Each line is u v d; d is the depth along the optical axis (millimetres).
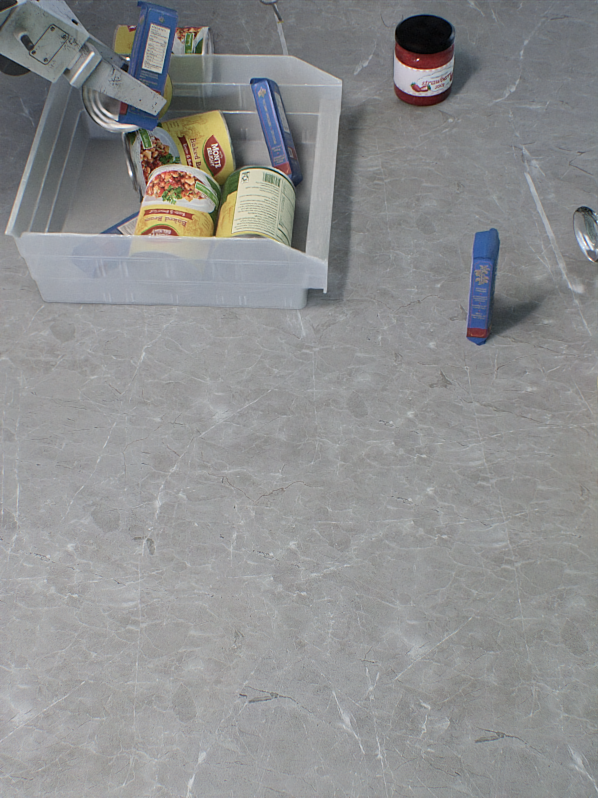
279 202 1316
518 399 1230
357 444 1202
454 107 1511
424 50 1455
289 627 1082
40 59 1172
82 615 1095
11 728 1031
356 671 1054
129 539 1142
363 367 1261
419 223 1388
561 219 1386
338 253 1363
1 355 1285
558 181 1424
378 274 1341
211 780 999
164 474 1186
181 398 1243
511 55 1572
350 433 1210
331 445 1202
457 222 1388
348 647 1068
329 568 1117
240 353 1277
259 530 1144
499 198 1410
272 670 1057
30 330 1305
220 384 1253
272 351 1278
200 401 1240
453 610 1087
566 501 1154
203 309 1317
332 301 1319
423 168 1445
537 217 1389
